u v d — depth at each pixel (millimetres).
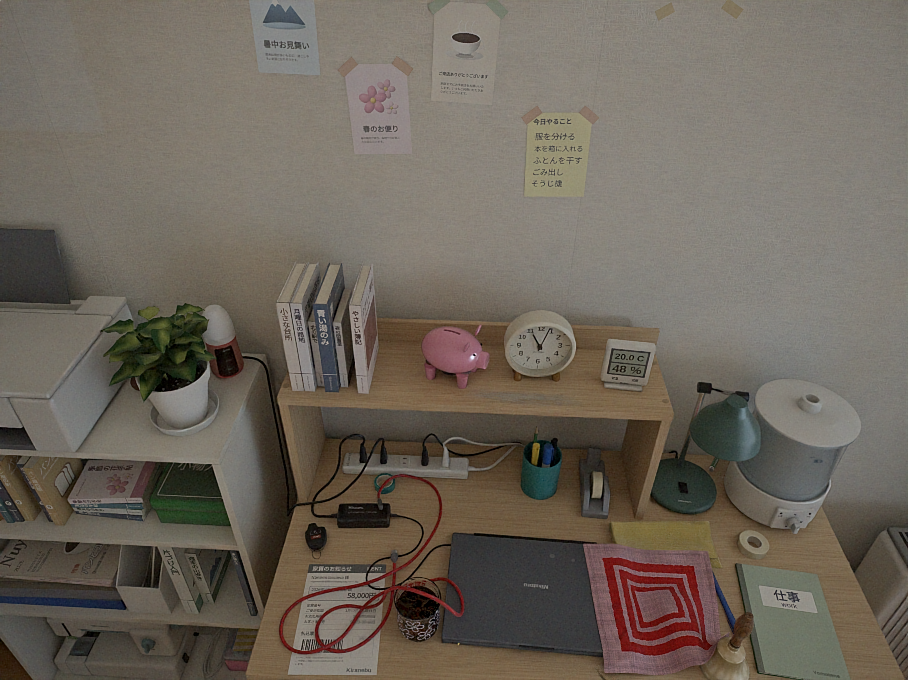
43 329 1219
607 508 1347
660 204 1169
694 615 1156
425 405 1190
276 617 1182
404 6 998
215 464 1173
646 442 1284
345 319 1172
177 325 1146
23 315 1254
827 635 1153
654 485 1399
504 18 1000
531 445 1393
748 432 1079
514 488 1418
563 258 1245
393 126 1109
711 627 1167
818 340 1327
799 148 1095
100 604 1526
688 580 1243
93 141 1155
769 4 969
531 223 1205
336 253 1266
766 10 974
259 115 1111
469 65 1043
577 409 1179
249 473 1326
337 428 1554
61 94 1108
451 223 1214
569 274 1266
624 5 981
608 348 1178
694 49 1012
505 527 1338
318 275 1205
